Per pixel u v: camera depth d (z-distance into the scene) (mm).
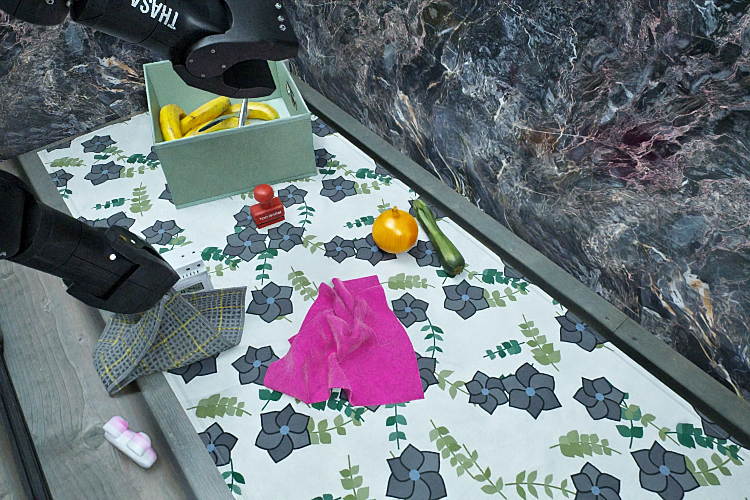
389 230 821
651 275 716
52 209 500
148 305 642
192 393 704
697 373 721
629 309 779
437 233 871
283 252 882
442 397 698
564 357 739
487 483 621
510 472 630
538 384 710
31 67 995
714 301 657
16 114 1028
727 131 547
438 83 879
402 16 869
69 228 507
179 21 461
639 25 567
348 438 660
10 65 971
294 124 918
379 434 664
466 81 823
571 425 670
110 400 699
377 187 997
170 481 626
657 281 713
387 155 1068
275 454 647
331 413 683
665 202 645
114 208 961
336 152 1074
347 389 688
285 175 993
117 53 1083
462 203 965
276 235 910
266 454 647
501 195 888
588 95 659
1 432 669
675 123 587
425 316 789
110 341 757
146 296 623
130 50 1096
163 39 464
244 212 951
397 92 985
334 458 643
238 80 550
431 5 803
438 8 795
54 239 489
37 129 1070
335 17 1029
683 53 544
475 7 736
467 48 787
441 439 659
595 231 759
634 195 676
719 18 502
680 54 547
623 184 682
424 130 975
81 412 687
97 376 724
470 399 696
